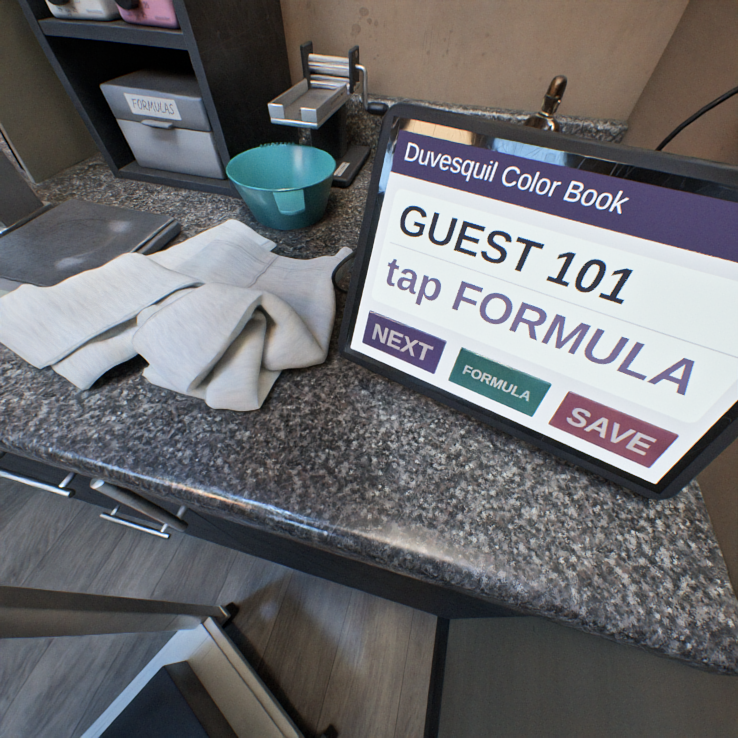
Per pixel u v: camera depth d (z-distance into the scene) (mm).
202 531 737
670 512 225
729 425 182
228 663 693
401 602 812
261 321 275
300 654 871
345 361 297
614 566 204
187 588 952
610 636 194
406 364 254
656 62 438
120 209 406
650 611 191
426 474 237
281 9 494
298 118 411
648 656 248
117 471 235
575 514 223
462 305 219
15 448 249
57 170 498
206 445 246
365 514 218
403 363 254
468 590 205
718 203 153
